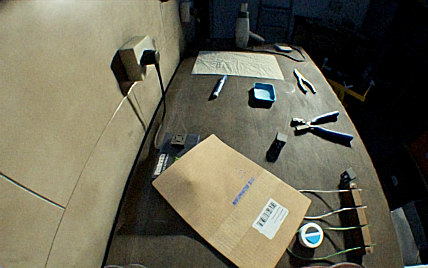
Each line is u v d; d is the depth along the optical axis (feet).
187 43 2.826
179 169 1.097
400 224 1.182
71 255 0.616
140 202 1.124
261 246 0.928
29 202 0.442
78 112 0.727
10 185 0.369
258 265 0.855
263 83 1.946
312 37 6.376
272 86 1.921
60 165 0.622
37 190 0.487
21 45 0.362
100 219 0.902
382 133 5.184
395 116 5.889
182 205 1.036
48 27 0.453
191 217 1.028
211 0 5.472
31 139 0.467
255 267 0.848
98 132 0.903
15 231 0.357
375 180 1.171
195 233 1.002
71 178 0.690
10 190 0.366
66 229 0.619
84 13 0.622
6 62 0.323
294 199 1.114
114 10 0.844
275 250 0.906
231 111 1.713
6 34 0.294
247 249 0.921
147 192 1.175
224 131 1.545
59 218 0.587
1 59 0.302
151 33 1.426
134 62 1.049
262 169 1.280
